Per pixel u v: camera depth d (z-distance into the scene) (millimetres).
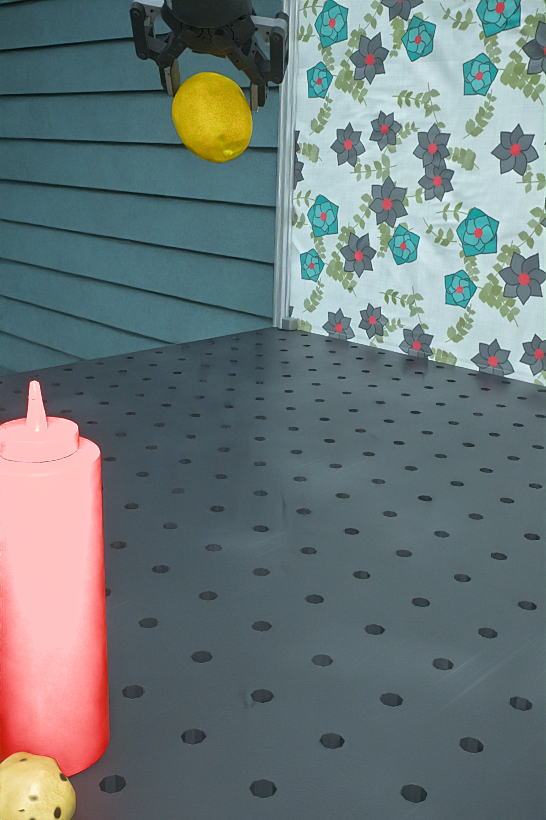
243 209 1625
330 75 1266
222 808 398
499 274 1133
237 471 801
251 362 1193
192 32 744
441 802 405
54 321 2179
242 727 453
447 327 1206
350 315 1326
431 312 1220
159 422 932
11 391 1028
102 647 414
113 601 572
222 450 862
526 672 507
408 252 1228
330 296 1347
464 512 726
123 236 1894
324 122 1290
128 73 1780
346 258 1310
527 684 496
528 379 1132
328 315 1358
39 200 2119
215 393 1044
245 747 438
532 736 452
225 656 514
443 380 1130
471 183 1136
